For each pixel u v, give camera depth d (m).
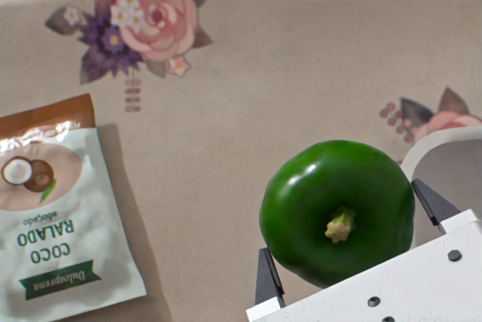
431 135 0.751
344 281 0.462
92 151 0.761
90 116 0.766
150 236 0.773
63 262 0.753
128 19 0.771
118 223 0.761
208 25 0.773
